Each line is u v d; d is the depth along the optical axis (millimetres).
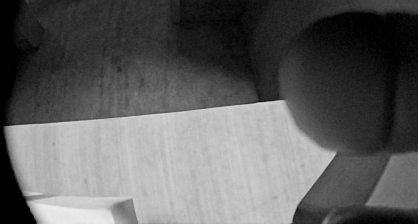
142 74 1046
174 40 1156
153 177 96
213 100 1084
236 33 1261
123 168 93
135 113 969
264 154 113
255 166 109
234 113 117
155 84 1044
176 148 104
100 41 1051
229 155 108
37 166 76
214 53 1180
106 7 1138
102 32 1073
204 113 114
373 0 363
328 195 88
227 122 115
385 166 69
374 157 81
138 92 1008
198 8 1134
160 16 1195
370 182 70
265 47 975
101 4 1138
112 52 1047
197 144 107
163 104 1018
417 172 71
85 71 969
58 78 908
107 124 99
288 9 725
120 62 1039
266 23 931
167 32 1165
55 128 88
